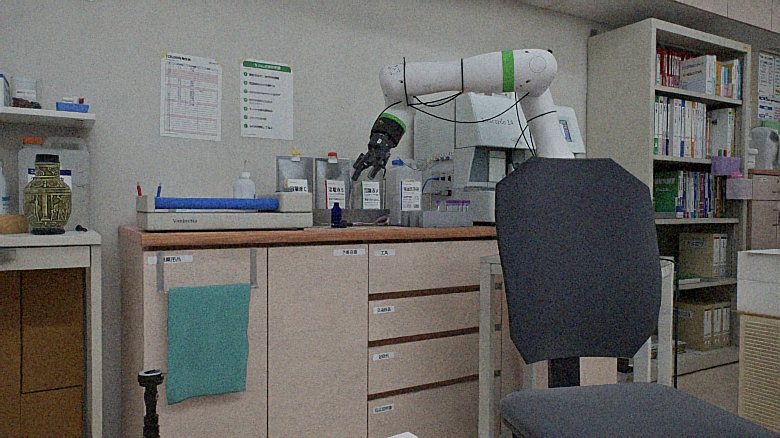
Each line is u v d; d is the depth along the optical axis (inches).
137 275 57.59
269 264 60.11
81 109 65.09
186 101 78.47
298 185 75.07
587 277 52.15
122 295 72.42
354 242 67.30
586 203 53.94
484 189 84.89
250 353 59.33
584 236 53.18
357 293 65.66
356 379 65.92
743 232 125.37
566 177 54.47
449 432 73.18
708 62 118.58
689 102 117.75
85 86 72.17
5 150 68.07
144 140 75.89
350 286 65.17
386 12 94.50
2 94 62.38
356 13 91.63
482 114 82.30
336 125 90.36
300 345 62.19
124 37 74.32
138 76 75.30
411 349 69.77
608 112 115.31
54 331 68.31
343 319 64.82
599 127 117.26
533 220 51.87
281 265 60.80
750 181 122.81
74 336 69.30
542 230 52.00
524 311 49.98
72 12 71.23
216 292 55.02
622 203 54.24
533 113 72.33
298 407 62.28
